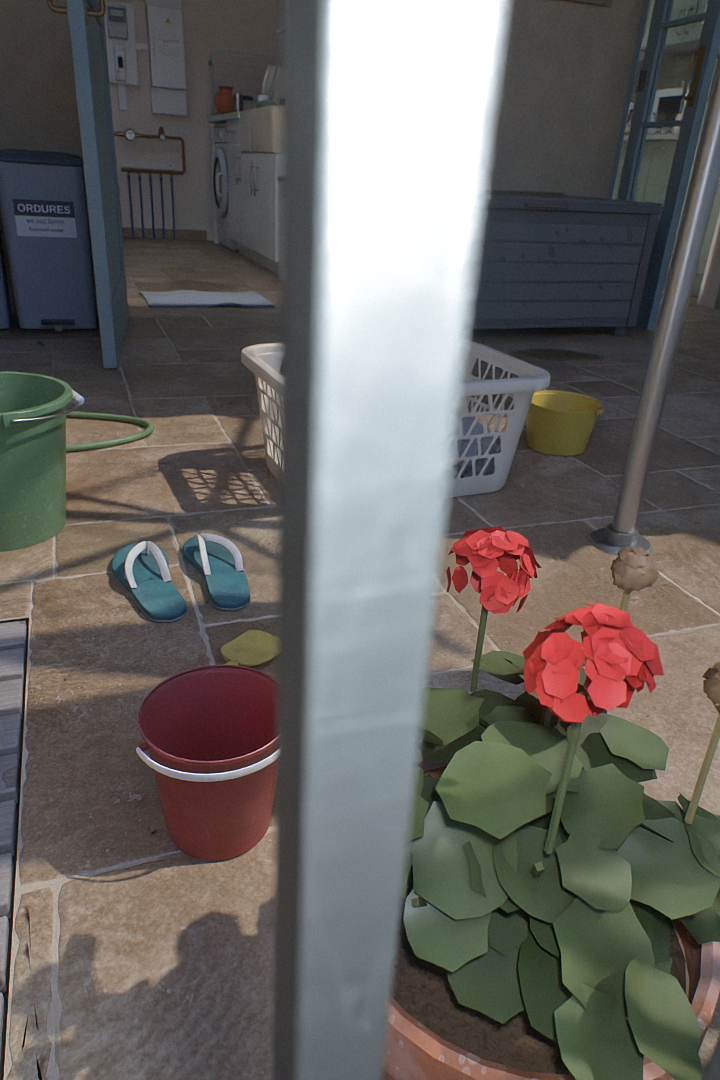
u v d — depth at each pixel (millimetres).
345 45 55
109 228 2640
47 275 2845
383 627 79
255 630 1140
